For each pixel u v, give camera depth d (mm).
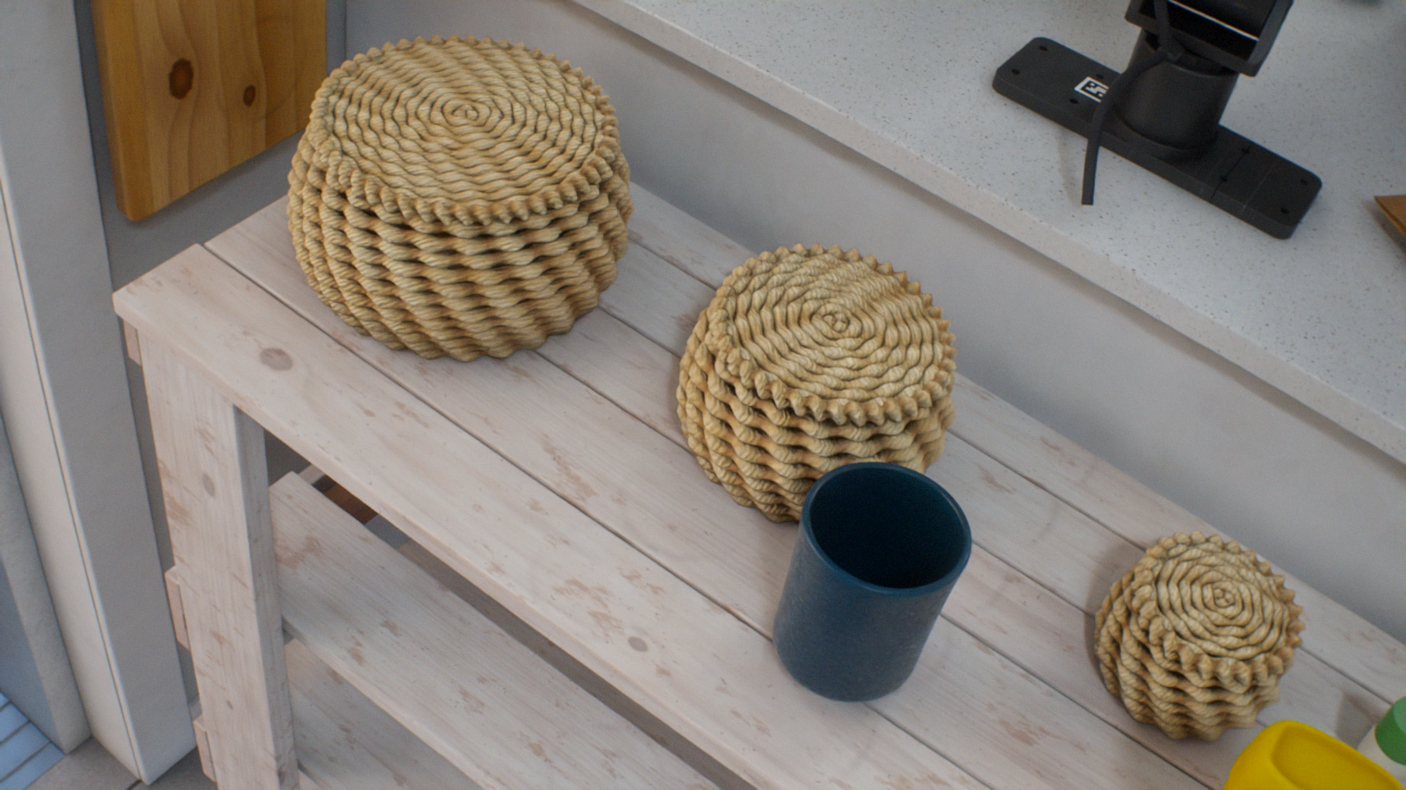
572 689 1027
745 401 782
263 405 829
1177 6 856
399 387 853
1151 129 859
